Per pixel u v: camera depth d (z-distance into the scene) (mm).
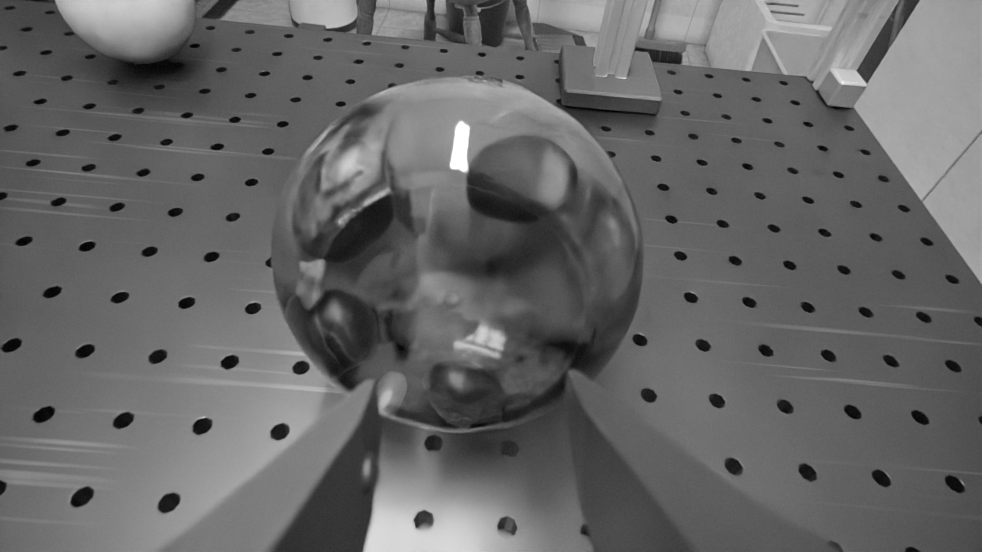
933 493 192
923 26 1109
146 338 209
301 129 304
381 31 2113
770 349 229
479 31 1430
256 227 252
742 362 223
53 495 170
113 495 171
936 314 248
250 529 56
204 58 346
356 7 2102
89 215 249
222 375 201
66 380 195
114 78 323
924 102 1081
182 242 242
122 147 282
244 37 367
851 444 202
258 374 202
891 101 1176
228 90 324
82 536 163
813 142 335
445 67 362
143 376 198
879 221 290
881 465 197
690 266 257
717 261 260
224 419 190
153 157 279
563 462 189
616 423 76
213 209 257
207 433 186
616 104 337
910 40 1141
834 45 361
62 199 256
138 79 325
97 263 231
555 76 365
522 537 172
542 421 198
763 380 218
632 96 333
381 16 2197
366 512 82
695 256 261
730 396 212
